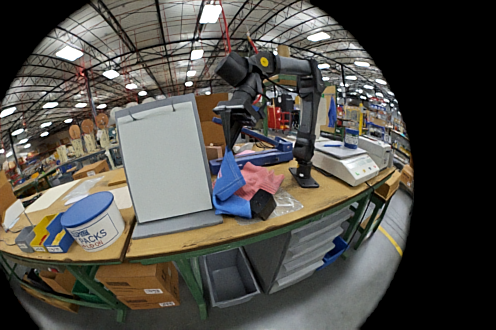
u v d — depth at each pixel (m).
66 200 0.746
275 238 0.624
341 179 0.470
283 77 0.758
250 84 0.307
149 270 0.687
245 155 0.709
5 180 0.726
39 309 0.587
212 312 0.817
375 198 0.662
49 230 0.373
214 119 0.595
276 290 0.778
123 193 0.685
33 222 0.548
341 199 0.371
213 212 0.433
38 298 0.708
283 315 0.680
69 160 5.047
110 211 0.380
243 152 0.859
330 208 0.369
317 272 0.866
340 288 0.661
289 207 0.404
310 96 0.376
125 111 0.393
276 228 0.358
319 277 0.823
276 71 0.309
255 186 0.541
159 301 0.823
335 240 0.903
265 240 0.741
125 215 0.509
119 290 0.729
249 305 0.813
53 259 0.322
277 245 0.611
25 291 0.686
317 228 0.488
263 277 0.828
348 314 0.440
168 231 0.389
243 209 0.371
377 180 0.388
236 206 0.401
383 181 0.426
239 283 0.979
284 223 0.356
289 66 0.307
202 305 0.837
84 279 0.601
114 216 0.395
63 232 0.420
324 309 0.591
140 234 0.391
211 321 0.759
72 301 0.718
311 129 0.407
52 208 0.676
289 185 0.511
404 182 0.994
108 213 0.371
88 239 0.331
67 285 0.813
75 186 0.972
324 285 0.749
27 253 0.325
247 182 0.522
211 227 0.394
